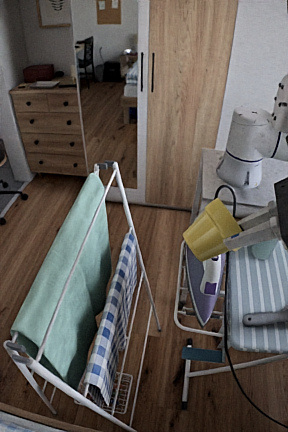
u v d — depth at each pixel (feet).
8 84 6.157
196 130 5.534
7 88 6.156
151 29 4.305
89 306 2.479
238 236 1.443
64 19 5.937
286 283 2.264
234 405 3.870
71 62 6.761
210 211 1.584
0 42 5.464
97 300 2.836
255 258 2.475
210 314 2.048
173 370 4.331
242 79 4.634
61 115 6.521
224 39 4.209
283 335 1.912
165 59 4.647
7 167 8.794
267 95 4.734
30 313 1.489
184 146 5.841
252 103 4.907
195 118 5.357
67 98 6.182
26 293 5.351
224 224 1.514
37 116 6.625
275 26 3.876
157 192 6.832
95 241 2.539
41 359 1.878
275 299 2.150
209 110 5.185
